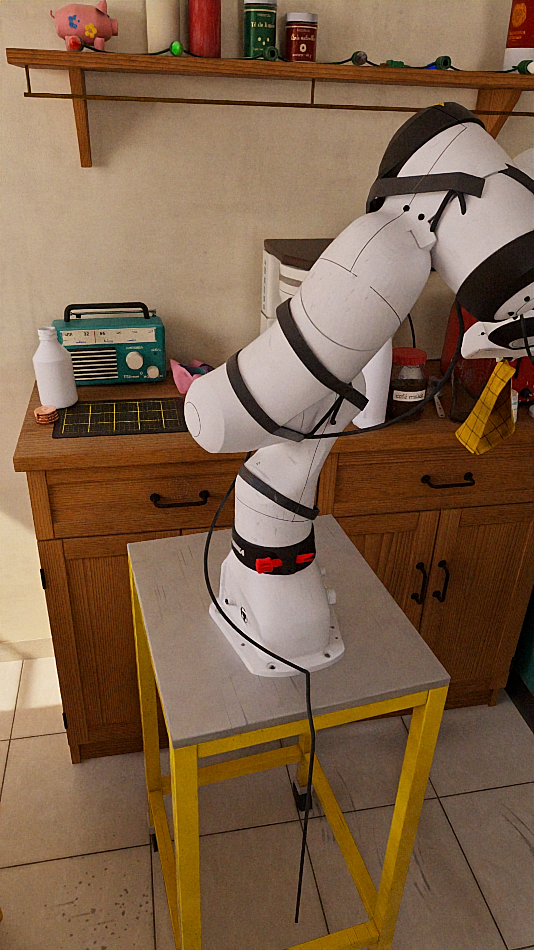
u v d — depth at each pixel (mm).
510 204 600
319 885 1473
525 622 1856
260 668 902
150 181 1483
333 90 1467
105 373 1546
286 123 1480
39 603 1953
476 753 1790
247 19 1324
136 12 1334
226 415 785
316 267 675
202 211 1533
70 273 1541
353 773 1723
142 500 1377
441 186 608
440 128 621
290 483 888
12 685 1940
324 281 658
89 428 1366
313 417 850
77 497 1345
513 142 1593
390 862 1113
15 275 1521
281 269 1382
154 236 1538
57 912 1405
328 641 939
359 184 1571
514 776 1731
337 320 666
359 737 1822
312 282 676
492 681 1846
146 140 1443
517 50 1367
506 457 1503
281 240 1491
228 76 1354
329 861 1520
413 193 624
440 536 1565
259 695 872
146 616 998
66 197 1466
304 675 906
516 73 1384
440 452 1454
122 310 1558
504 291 604
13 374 1625
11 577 1893
